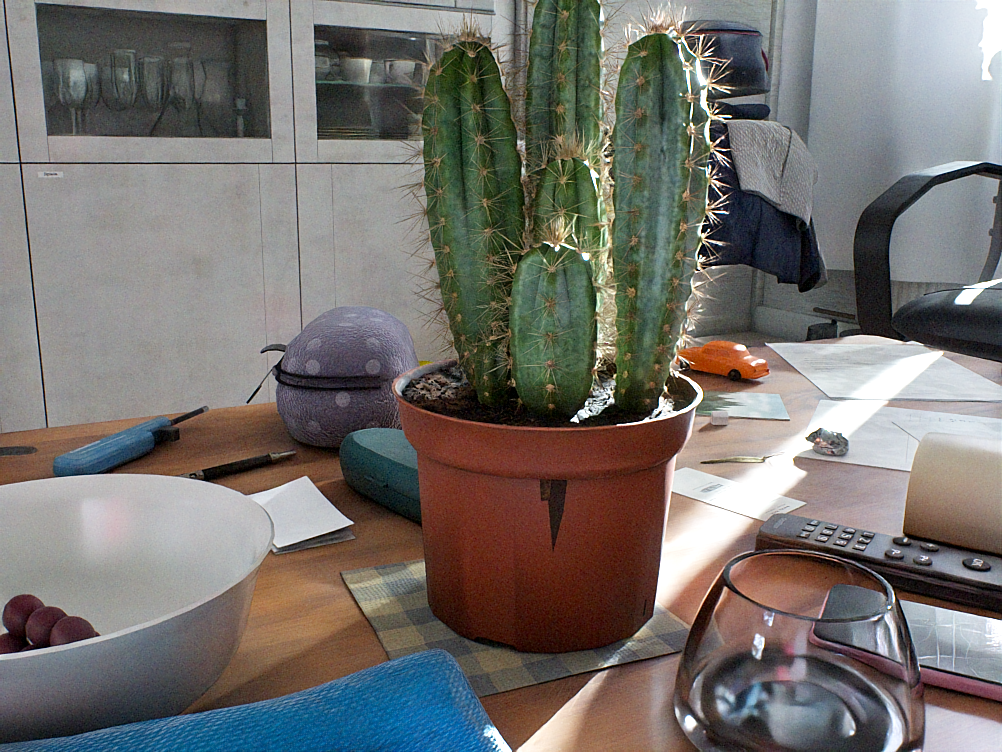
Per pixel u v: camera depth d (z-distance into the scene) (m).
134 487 0.526
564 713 0.449
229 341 2.333
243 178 2.270
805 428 0.912
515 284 0.469
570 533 0.478
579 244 0.508
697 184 0.479
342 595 0.564
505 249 0.507
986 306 1.379
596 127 0.534
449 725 0.378
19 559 0.508
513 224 0.506
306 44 2.280
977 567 0.566
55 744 0.340
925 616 0.524
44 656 0.347
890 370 1.152
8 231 2.041
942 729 0.440
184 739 0.339
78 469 0.737
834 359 1.209
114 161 2.119
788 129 2.683
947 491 0.635
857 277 1.552
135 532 0.524
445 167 0.495
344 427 0.807
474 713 0.388
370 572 0.593
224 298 2.305
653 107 0.461
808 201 2.622
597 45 0.526
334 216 2.403
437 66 0.488
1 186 2.017
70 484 0.523
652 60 0.459
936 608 0.533
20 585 0.507
